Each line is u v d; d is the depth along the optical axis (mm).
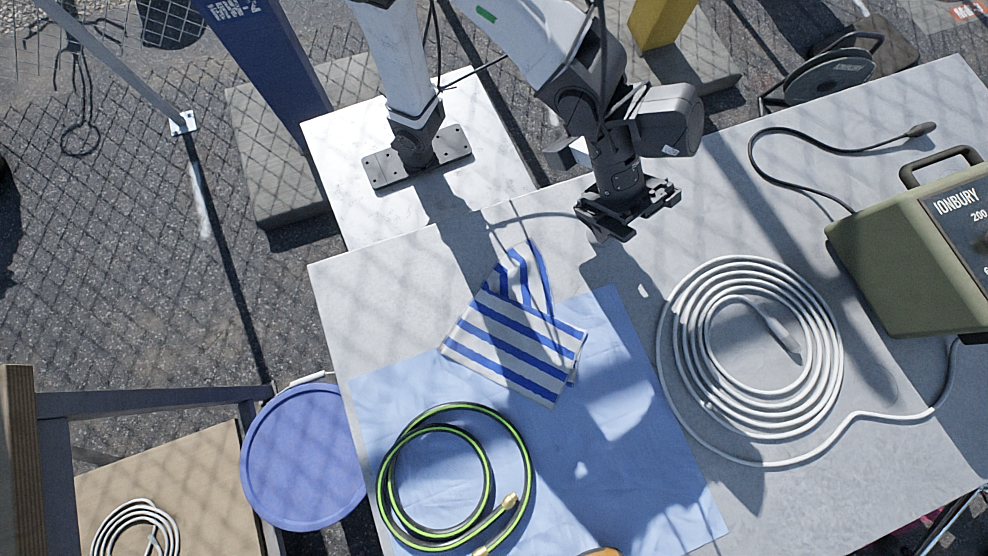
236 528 1014
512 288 601
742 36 1726
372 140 732
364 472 529
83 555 986
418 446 539
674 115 367
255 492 862
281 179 1385
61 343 1278
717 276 616
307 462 882
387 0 381
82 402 645
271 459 881
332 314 582
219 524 1015
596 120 389
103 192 1420
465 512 520
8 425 528
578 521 522
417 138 592
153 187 1432
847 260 612
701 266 619
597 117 389
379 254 610
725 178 669
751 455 554
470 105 761
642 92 393
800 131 700
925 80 741
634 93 384
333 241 1405
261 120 1443
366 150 726
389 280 599
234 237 1395
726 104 1628
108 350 1278
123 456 1199
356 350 570
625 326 594
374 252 610
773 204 660
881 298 583
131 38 1598
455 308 592
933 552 1217
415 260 609
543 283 606
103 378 1255
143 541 999
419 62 488
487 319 588
